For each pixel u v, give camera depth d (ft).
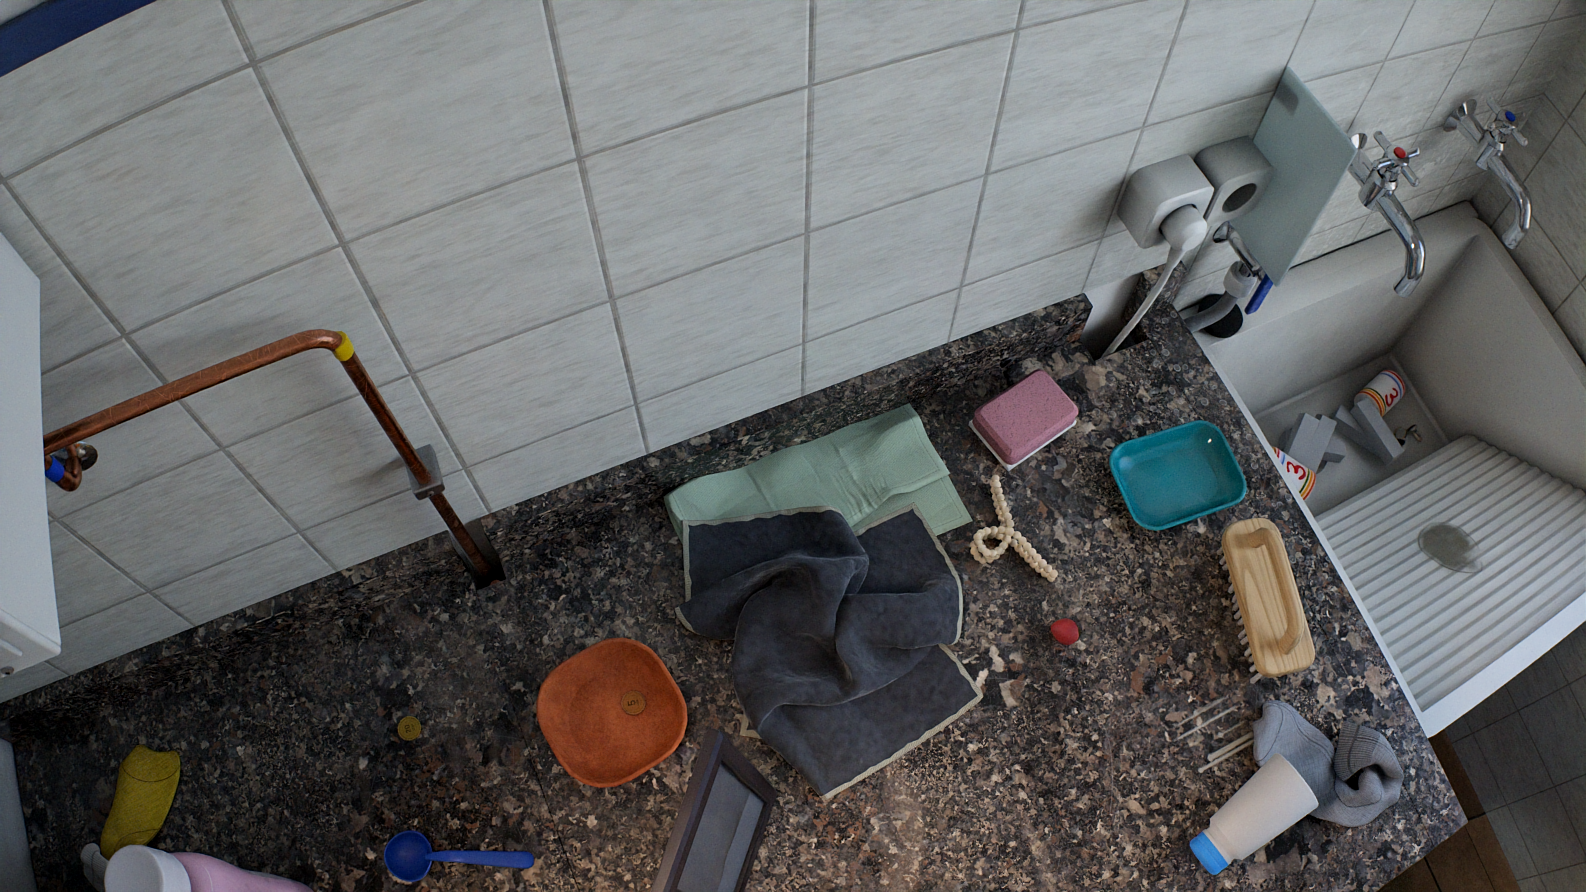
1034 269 3.263
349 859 2.877
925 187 2.680
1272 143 3.029
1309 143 2.869
